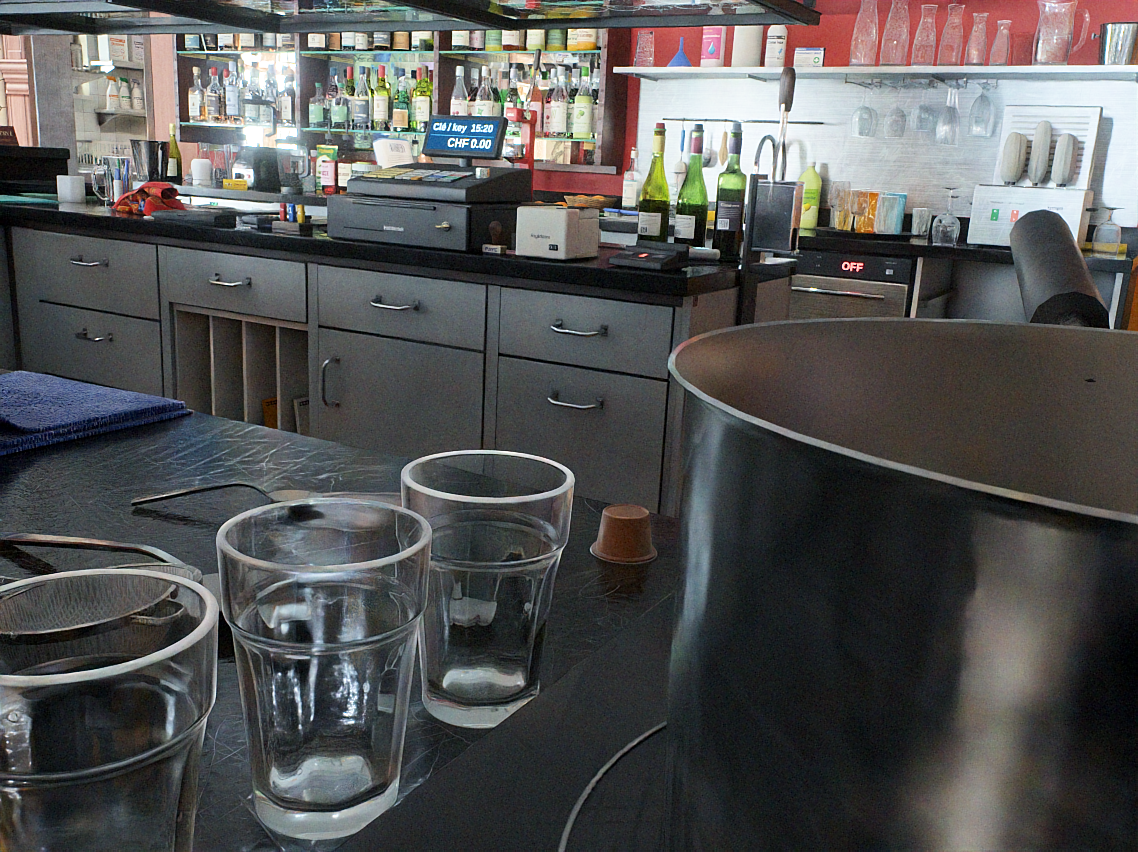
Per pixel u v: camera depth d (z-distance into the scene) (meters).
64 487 0.643
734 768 0.173
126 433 0.768
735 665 0.170
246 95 5.505
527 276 2.286
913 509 0.136
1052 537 0.125
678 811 0.198
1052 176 3.445
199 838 0.325
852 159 4.226
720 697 0.176
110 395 0.831
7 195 3.462
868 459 0.136
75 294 3.099
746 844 0.171
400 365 2.546
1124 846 0.128
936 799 0.140
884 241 3.653
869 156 4.191
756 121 4.342
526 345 2.356
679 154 4.583
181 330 2.956
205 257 2.806
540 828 0.242
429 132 2.674
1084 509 0.119
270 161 5.361
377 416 2.612
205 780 0.355
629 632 0.346
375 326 2.562
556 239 2.282
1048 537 0.126
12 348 3.286
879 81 4.122
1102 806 0.128
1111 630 0.124
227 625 0.469
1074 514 0.120
